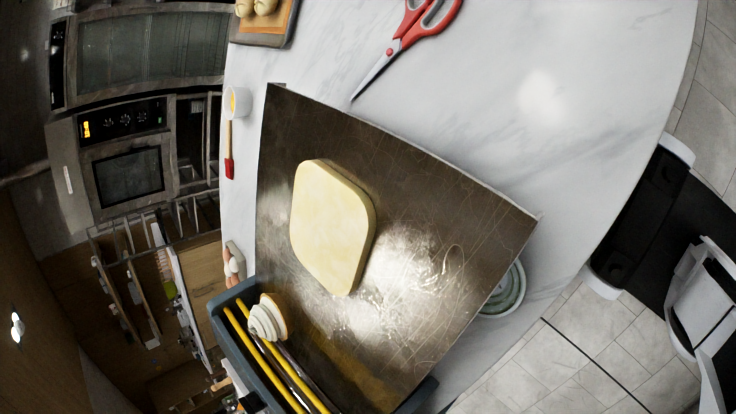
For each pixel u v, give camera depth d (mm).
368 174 240
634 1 106
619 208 198
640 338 800
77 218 1261
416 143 331
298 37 401
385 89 332
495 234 180
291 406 426
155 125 1479
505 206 169
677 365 667
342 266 285
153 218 2462
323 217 282
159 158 1612
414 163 206
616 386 903
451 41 252
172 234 2447
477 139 278
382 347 304
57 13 572
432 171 198
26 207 1185
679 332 291
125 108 1233
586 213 223
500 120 254
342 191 251
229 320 518
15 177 873
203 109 1702
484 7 211
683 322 283
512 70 224
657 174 519
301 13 377
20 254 1118
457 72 263
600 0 130
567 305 1024
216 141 2439
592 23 149
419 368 273
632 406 843
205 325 3096
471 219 189
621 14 123
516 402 1328
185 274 2483
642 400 803
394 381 310
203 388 3848
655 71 127
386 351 301
